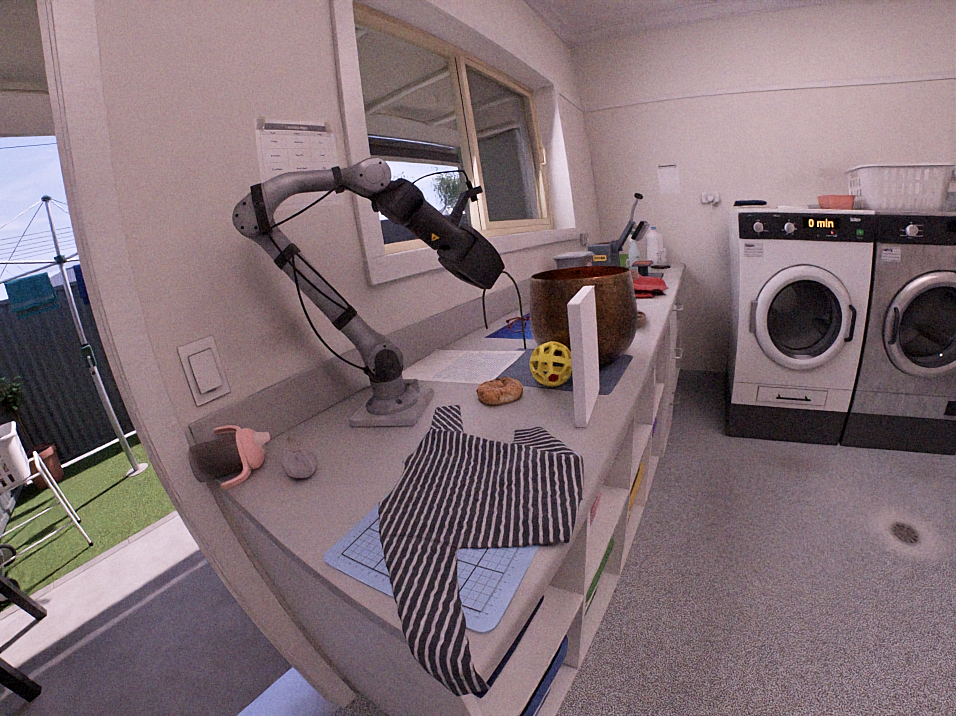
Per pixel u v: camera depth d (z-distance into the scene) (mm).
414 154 3269
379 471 537
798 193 1714
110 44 330
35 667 708
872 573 788
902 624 603
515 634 281
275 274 685
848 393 1354
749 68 1578
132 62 366
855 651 606
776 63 1472
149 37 374
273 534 409
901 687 475
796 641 711
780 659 684
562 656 639
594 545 785
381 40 1673
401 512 435
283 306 708
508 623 275
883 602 686
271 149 629
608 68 2068
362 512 447
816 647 668
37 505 1755
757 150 1768
